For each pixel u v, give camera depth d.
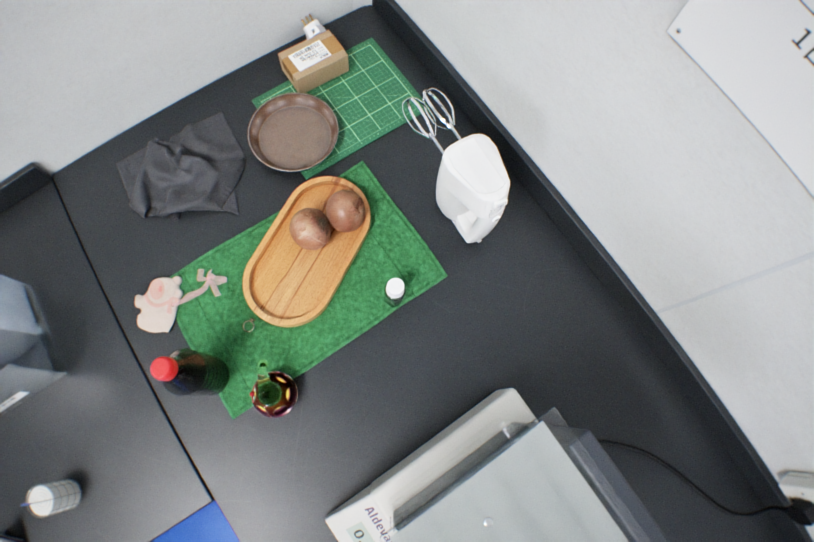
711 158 0.532
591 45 0.596
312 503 0.738
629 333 0.842
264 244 0.829
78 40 0.693
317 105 0.925
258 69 0.966
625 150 0.653
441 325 0.830
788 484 0.651
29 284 0.815
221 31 0.862
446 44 0.898
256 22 0.895
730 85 0.447
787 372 0.593
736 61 0.426
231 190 0.880
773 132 0.433
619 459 0.778
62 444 0.740
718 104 0.484
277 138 0.912
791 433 0.639
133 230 0.854
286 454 0.758
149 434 0.755
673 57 0.501
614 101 0.619
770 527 0.750
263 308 0.811
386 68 0.977
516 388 0.805
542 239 0.886
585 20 0.580
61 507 0.667
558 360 0.822
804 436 0.616
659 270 0.730
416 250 0.864
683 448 0.787
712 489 0.768
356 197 0.811
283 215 0.846
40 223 0.849
